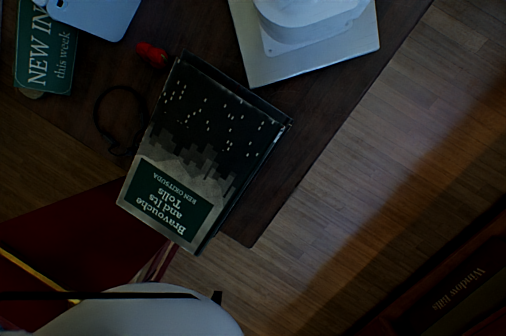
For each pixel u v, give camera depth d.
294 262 1.321
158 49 0.363
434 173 1.038
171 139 0.264
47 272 0.470
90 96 0.438
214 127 0.249
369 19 0.306
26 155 1.497
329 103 0.357
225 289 1.484
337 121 0.363
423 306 1.094
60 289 0.458
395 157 1.052
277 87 0.366
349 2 0.245
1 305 0.434
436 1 0.866
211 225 0.287
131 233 0.739
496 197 1.016
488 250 0.962
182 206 0.287
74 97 0.446
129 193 0.298
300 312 1.415
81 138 0.470
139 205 0.300
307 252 1.285
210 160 0.261
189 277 1.517
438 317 1.007
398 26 0.312
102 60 0.412
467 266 1.007
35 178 1.540
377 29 0.308
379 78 0.975
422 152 1.023
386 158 1.061
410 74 0.949
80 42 0.411
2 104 1.417
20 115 1.414
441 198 1.063
